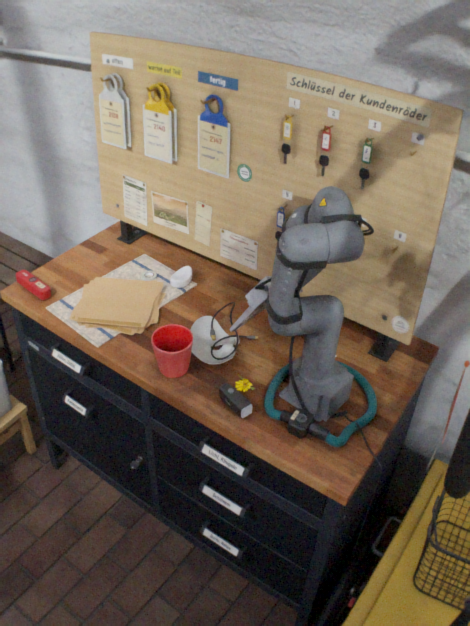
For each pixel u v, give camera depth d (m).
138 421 1.634
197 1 1.336
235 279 1.817
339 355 1.554
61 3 1.629
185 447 1.545
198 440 1.489
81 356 1.656
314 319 1.243
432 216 1.243
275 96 1.334
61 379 1.815
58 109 2.102
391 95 1.161
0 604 1.776
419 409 1.856
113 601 1.833
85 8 1.592
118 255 1.906
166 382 1.454
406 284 1.371
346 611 1.790
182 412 1.470
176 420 1.507
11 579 1.855
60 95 2.040
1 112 2.372
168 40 1.513
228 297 1.742
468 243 1.402
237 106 1.413
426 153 1.179
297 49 1.277
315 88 1.260
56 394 1.897
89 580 1.883
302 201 1.439
